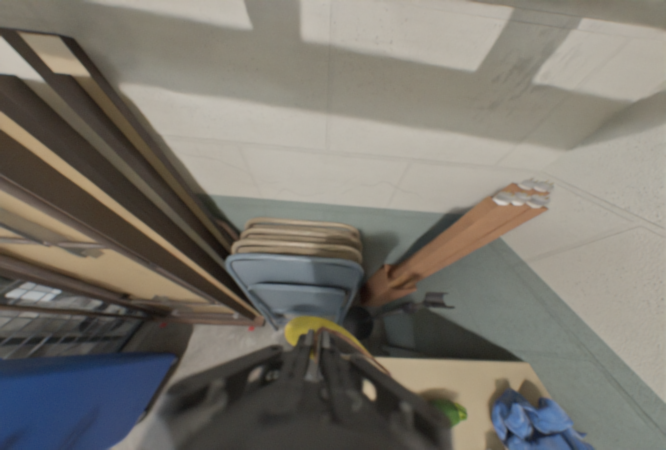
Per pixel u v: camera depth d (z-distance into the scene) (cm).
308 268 49.0
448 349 55.1
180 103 26.7
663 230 21.5
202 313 86.7
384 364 31.5
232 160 35.4
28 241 32.7
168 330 98.4
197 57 22.1
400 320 89.9
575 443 23.6
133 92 25.7
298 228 56.7
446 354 55.7
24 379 39.7
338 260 43.0
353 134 29.9
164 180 36.0
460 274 53.0
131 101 26.7
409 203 45.0
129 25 19.9
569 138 29.2
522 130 28.4
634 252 23.4
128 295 67.2
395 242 64.2
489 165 34.3
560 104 25.1
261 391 6.5
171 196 37.9
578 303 28.1
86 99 23.9
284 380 6.6
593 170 27.8
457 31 19.5
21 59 17.5
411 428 6.4
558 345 30.0
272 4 18.3
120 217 29.0
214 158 35.2
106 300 64.3
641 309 22.5
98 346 90.4
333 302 65.0
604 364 25.0
